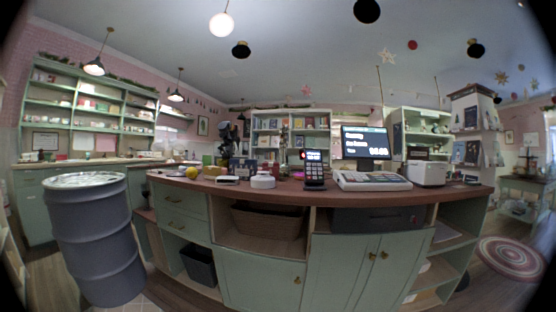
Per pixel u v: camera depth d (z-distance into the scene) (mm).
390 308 395
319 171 587
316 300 489
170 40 1495
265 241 658
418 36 1085
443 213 597
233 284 583
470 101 487
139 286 554
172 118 2838
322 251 488
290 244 635
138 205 832
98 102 1215
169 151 2799
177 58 1979
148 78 2063
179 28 1315
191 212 613
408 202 390
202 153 3968
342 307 459
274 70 2697
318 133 2357
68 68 561
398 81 2397
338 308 463
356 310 436
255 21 1407
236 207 775
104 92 1280
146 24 1050
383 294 415
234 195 532
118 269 451
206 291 681
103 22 668
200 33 1504
